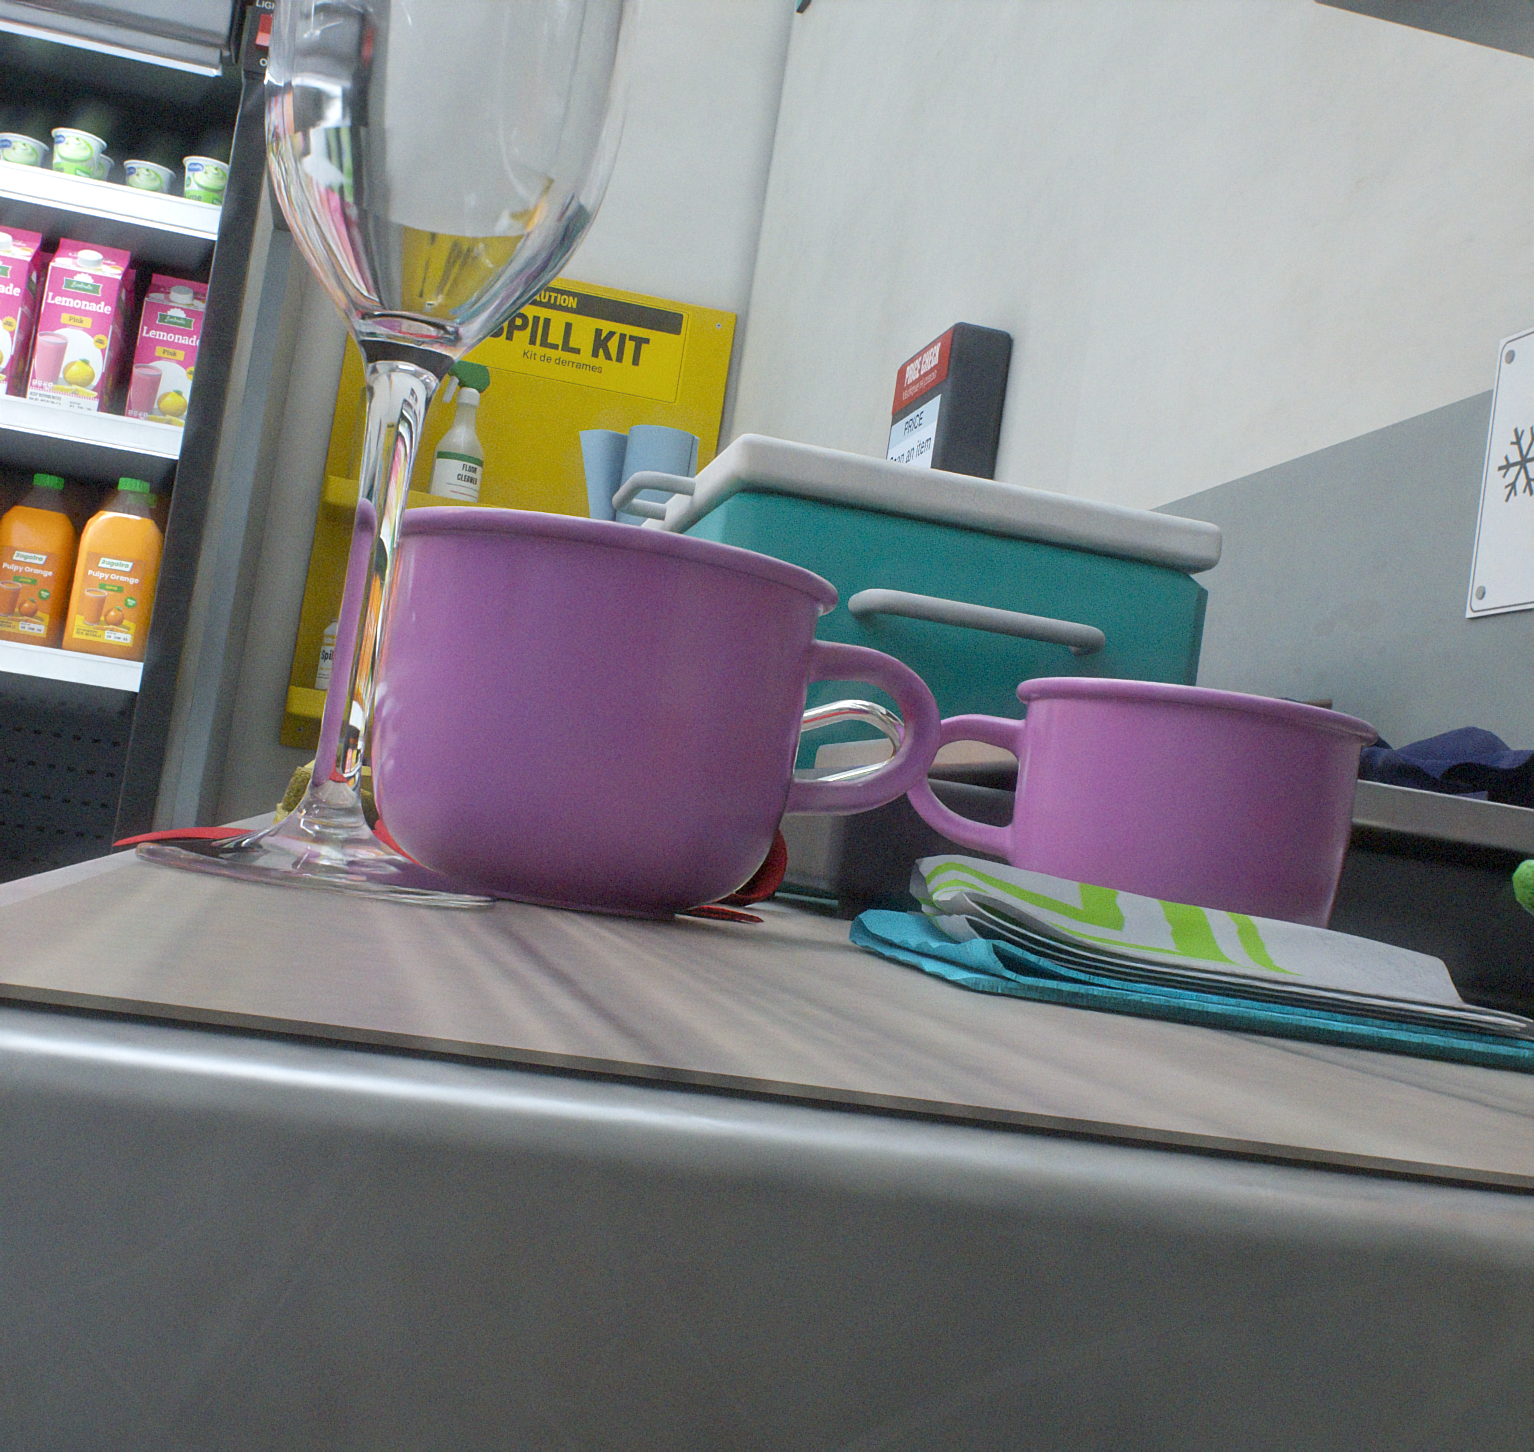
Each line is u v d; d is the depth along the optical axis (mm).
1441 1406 132
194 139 2785
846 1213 124
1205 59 1494
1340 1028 287
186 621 2192
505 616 344
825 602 374
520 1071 132
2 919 170
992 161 2034
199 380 2203
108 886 234
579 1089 127
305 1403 117
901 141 2462
